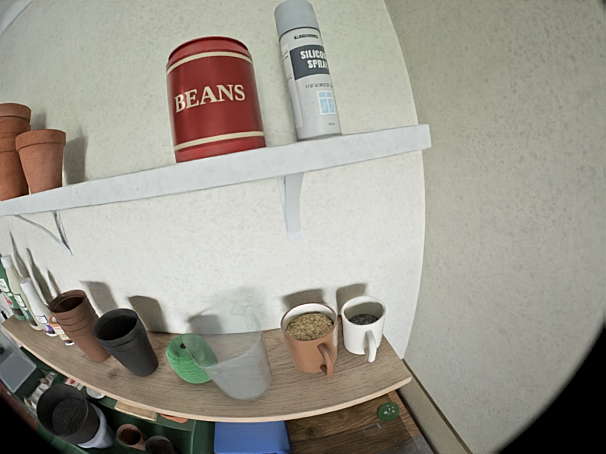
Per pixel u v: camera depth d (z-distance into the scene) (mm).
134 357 184
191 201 308
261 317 327
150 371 197
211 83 173
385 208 334
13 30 222
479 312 177
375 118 324
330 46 313
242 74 190
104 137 290
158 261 308
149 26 286
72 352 172
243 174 143
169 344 221
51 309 165
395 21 309
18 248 268
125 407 209
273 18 303
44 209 128
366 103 322
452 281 255
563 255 64
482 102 185
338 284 335
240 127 185
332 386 181
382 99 324
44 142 183
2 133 151
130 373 184
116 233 299
